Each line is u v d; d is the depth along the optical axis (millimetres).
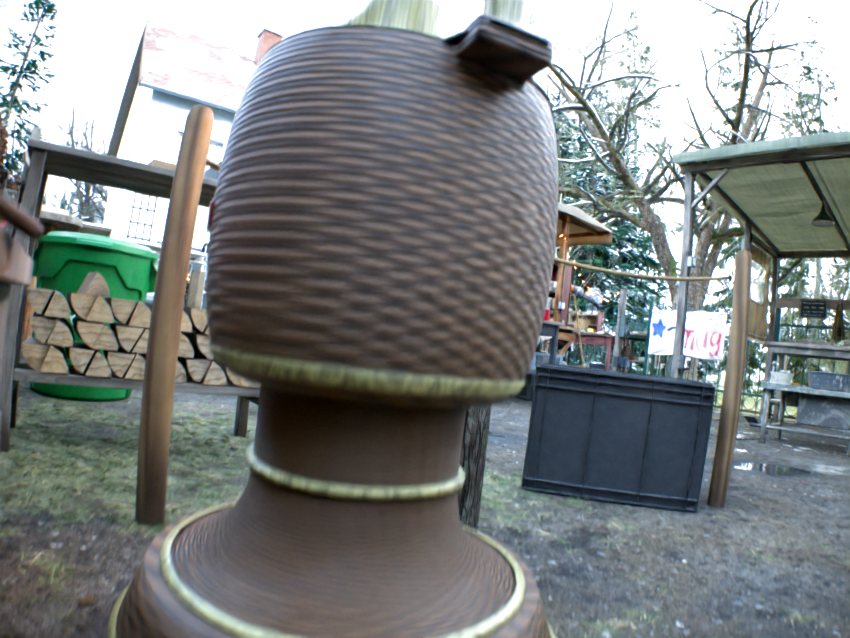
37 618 591
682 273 3963
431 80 450
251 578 465
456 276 457
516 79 490
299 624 423
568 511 1518
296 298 436
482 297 472
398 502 514
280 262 438
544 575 1038
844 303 4879
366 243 432
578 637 786
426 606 472
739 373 1662
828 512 1596
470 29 441
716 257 8973
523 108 500
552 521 1411
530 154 502
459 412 570
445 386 471
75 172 1502
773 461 2644
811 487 2004
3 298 733
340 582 465
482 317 475
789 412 6388
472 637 447
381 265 435
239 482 1415
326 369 441
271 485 516
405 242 438
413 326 448
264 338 449
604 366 7880
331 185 431
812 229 4706
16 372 1285
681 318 3932
